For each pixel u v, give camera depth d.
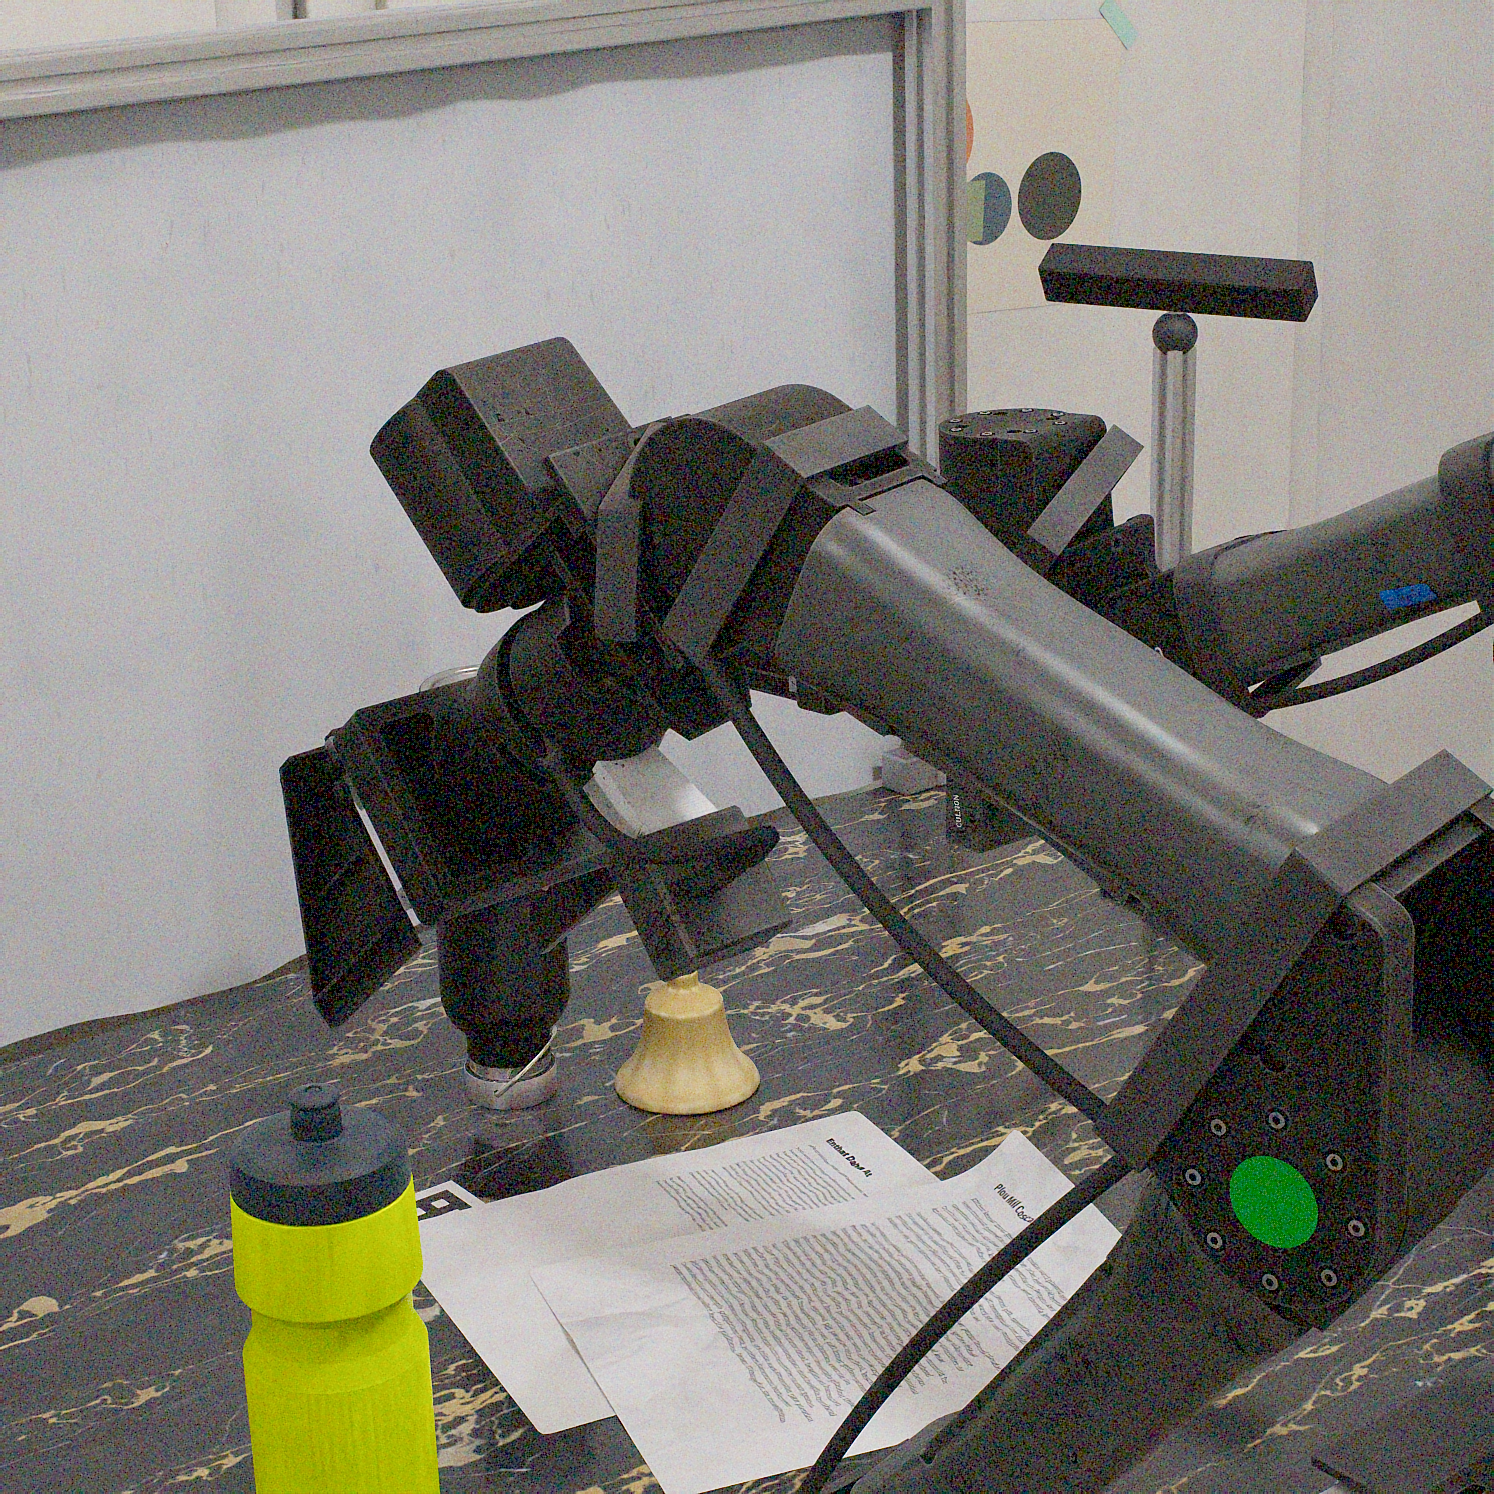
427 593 1.861
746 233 1.941
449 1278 1.488
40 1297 1.483
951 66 1.959
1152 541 1.301
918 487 0.854
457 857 0.975
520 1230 1.530
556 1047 1.736
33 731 1.717
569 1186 1.571
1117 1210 1.535
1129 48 2.230
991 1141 1.610
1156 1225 0.822
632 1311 1.449
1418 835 0.770
